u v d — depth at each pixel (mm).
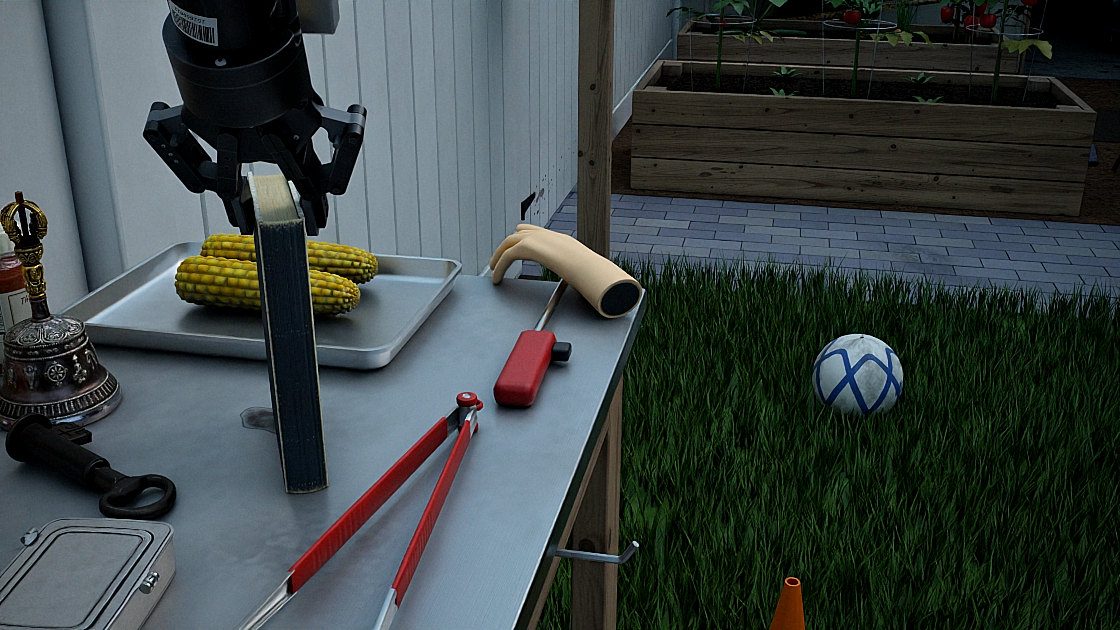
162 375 935
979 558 2109
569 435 838
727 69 5116
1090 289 3549
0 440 826
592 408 880
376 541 705
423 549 683
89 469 751
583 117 3169
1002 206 4341
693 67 5146
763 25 6638
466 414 832
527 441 829
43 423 798
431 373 940
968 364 2798
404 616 634
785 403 2681
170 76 1475
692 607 1922
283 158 669
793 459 2394
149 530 661
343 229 2112
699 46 6020
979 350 2908
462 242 2917
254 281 1037
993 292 3316
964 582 2081
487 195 3125
